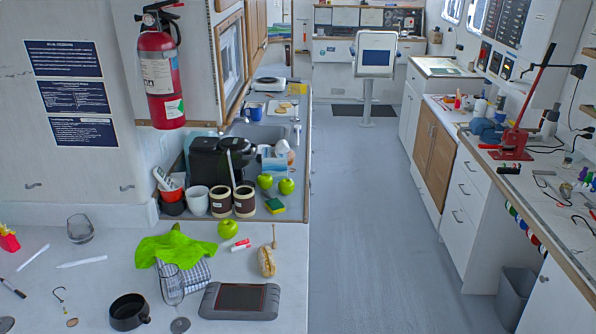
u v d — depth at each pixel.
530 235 1.770
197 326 1.096
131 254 1.351
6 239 1.307
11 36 1.151
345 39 4.951
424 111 3.286
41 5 1.108
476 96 3.267
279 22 7.814
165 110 1.183
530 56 2.371
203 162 1.530
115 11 1.161
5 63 1.191
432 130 2.962
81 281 1.236
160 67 1.122
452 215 2.532
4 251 1.352
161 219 1.531
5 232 1.304
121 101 1.256
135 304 1.145
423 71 3.497
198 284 1.198
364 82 5.339
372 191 3.423
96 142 1.318
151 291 1.206
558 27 2.167
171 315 1.128
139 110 1.314
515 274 2.211
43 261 1.312
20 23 1.133
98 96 1.238
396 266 2.599
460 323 2.203
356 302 2.322
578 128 2.194
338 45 5.002
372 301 2.331
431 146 3.059
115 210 1.439
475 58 3.535
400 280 2.487
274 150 1.851
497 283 2.349
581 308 1.325
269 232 1.473
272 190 1.736
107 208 1.435
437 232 2.930
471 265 2.280
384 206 3.221
